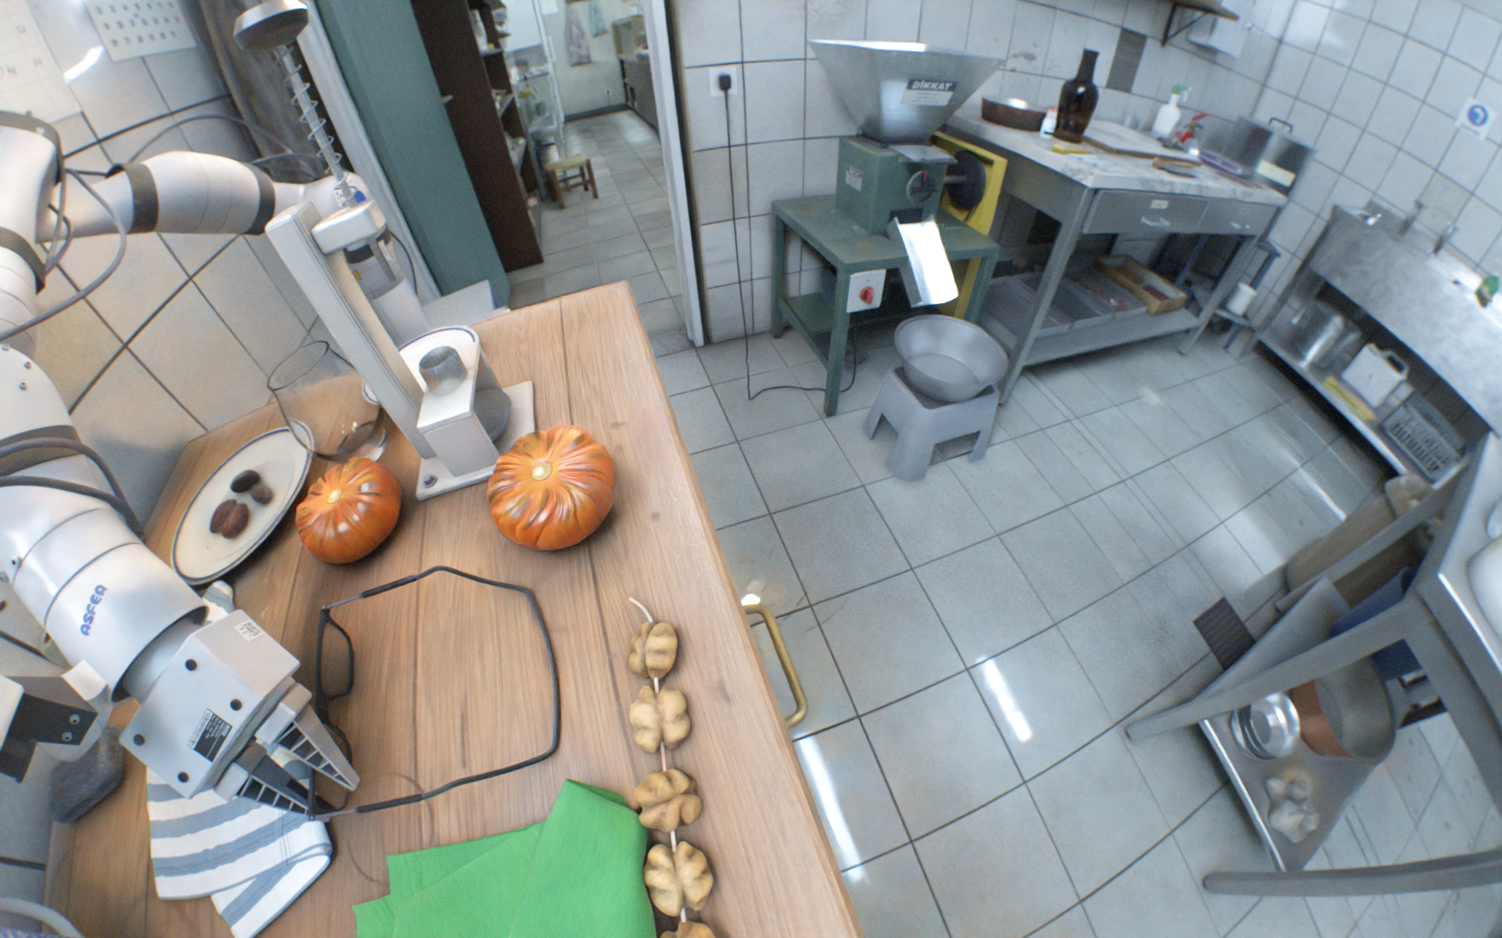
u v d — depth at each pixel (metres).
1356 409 1.191
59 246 0.256
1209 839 0.684
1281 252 1.561
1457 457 0.792
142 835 0.179
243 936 0.153
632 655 0.260
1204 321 1.548
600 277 2.301
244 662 0.172
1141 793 0.788
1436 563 0.270
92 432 0.315
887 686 1.030
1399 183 0.849
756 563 1.254
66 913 0.123
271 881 0.177
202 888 0.164
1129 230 1.022
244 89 0.523
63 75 0.198
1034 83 1.242
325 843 0.191
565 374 0.435
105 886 0.148
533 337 0.482
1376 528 0.703
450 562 0.316
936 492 1.349
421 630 0.284
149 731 0.135
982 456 1.404
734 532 1.317
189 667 0.147
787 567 1.240
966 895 0.737
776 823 0.210
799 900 0.186
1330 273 1.110
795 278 1.716
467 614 0.291
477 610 0.292
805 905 0.184
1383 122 0.795
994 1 1.001
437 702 0.254
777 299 1.696
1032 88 1.258
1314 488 1.210
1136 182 0.893
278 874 0.181
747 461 1.469
